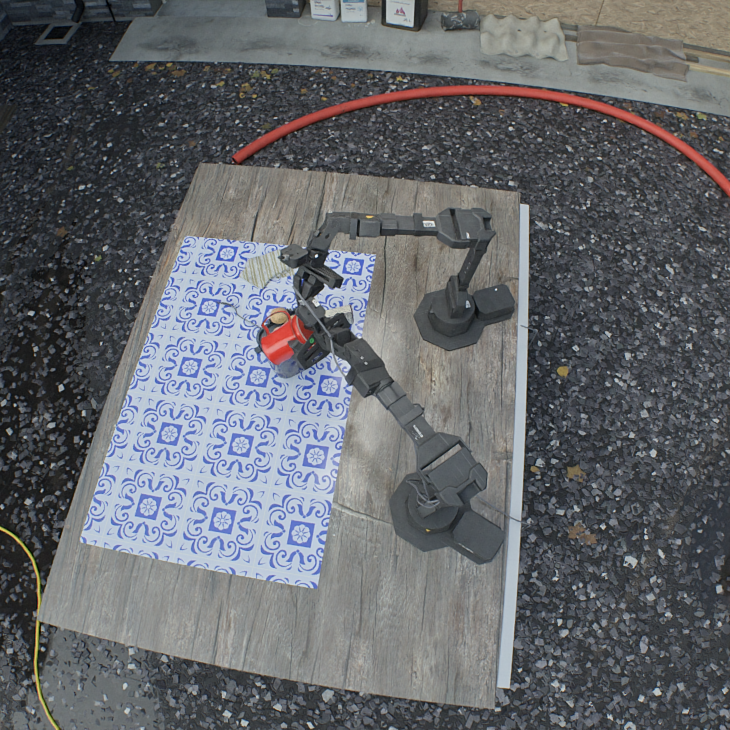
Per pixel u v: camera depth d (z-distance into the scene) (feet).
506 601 4.192
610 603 6.799
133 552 4.380
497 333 5.270
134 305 8.984
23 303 9.055
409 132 10.690
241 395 5.014
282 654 4.030
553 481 7.548
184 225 5.936
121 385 5.077
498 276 5.567
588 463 7.660
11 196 10.214
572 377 8.262
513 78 11.496
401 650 4.036
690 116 11.018
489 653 4.010
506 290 5.280
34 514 7.408
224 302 5.378
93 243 9.585
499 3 12.142
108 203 10.039
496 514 4.499
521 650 6.562
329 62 11.806
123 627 4.109
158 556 4.367
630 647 6.535
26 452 7.817
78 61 12.232
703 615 6.663
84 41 12.630
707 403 8.039
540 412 8.036
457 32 12.178
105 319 8.848
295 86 11.422
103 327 8.803
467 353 5.178
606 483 7.532
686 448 7.727
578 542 7.176
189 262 5.702
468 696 3.871
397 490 4.577
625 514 7.325
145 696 6.346
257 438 4.827
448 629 4.099
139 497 4.592
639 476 7.562
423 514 4.002
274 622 4.139
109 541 4.419
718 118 10.990
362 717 6.262
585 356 8.438
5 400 8.217
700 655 6.434
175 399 5.003
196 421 4.904
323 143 10.594
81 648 6.603
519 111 11.005
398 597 4.217
